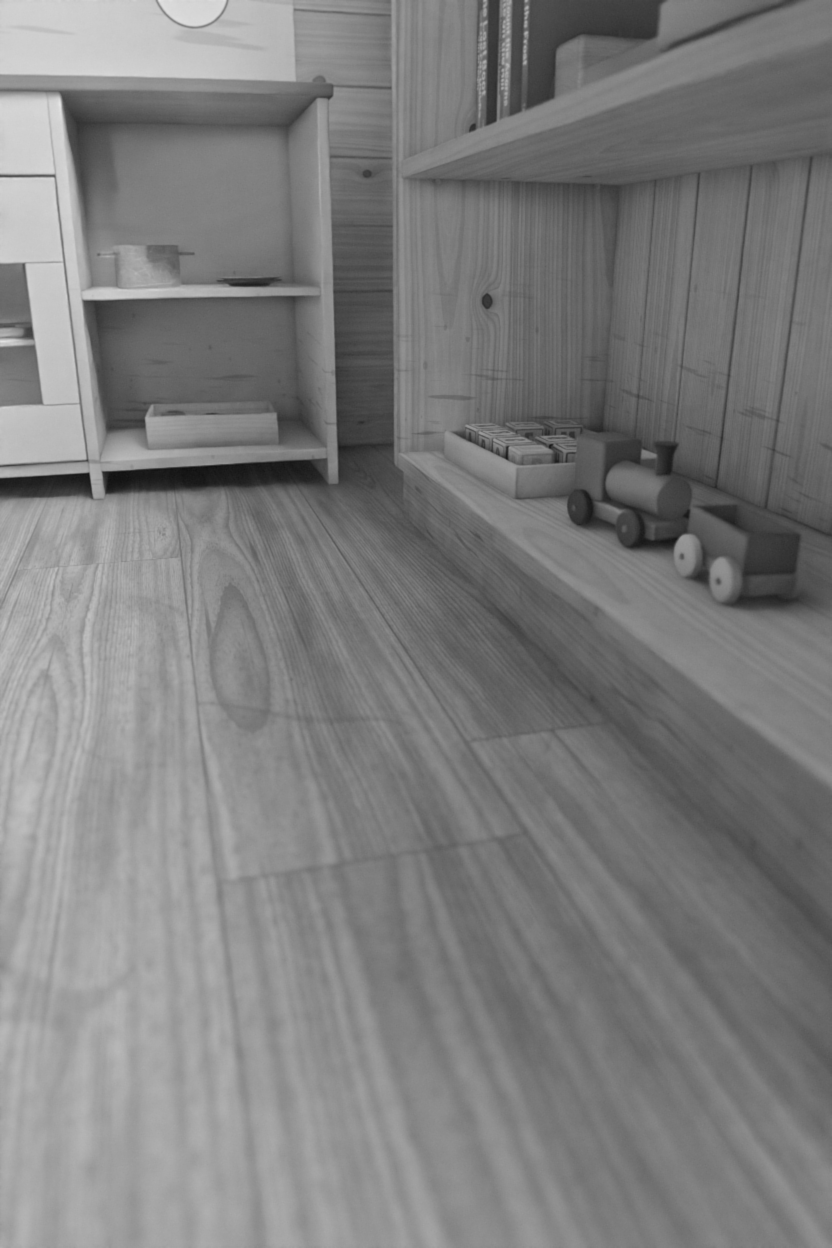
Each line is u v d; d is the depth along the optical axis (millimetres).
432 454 1180
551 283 1163
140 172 1445
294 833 552
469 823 562
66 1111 366
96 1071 385
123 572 1016
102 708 706
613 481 817
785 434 878
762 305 891
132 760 632
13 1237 315
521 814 571
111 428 1577
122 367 1546
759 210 878
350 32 1466
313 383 1465
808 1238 315
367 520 1219
